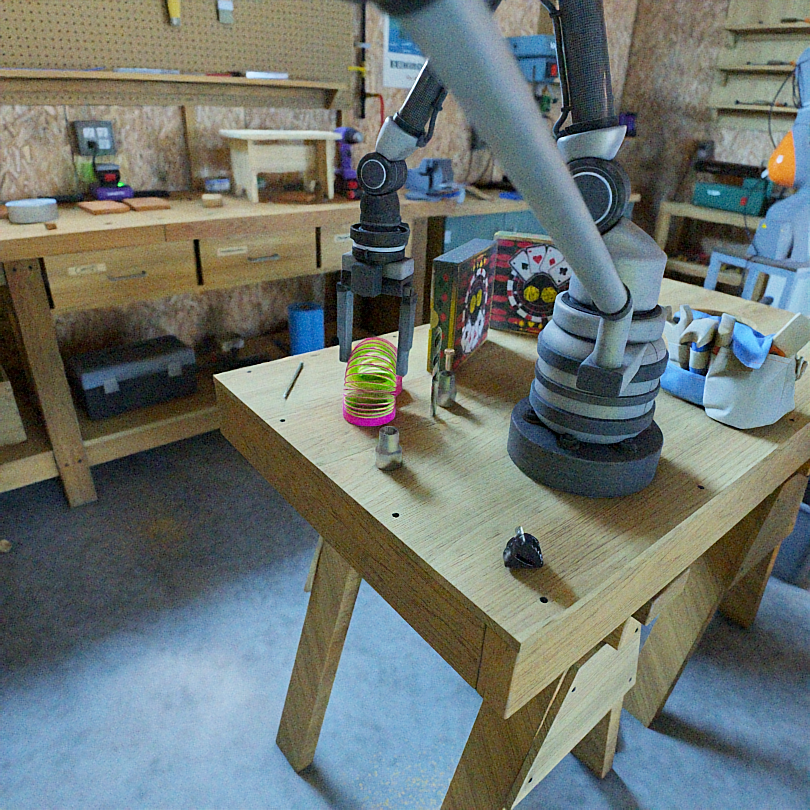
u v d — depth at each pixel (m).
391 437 0.634
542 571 0.515
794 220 2.244
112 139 2.014
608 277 0.396
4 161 1.874
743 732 1.254
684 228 3.620
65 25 1.796
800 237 2.263
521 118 0.221
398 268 0.668
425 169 2.120
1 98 1.768
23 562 1.640
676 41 3.385
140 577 1.615
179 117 2.167
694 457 0.701
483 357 0.961
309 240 2.027
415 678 1.364
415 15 0.167
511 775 0.757
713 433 0.757
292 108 2.428
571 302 0.602
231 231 1.751
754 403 0.747
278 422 0.738
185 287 1.815
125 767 1.137
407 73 2.702
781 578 1.691
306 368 0.892
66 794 1.079
